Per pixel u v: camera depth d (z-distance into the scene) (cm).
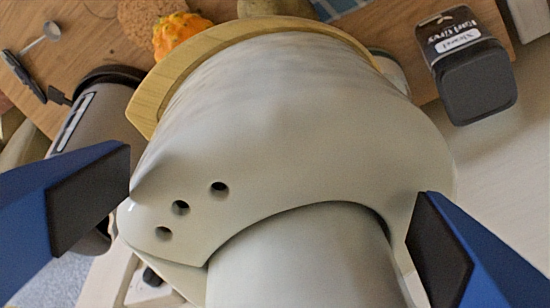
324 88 8.7
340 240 7.9
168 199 8.6
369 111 8.4
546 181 33.4
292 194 8.6
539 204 32.5
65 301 81.7
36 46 50.5
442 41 37.8
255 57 12.1
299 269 7.4
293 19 14.8
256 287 7.5
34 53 51.4
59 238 6.1
